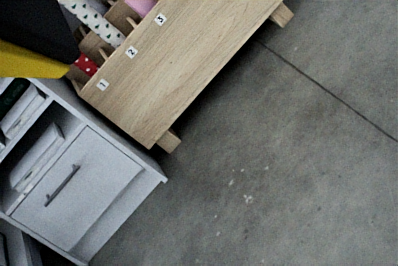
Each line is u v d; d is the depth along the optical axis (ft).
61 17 0.238
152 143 7.613
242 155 6.852
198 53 7.421
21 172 6.988
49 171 6.988
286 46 7.482
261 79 7.435
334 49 6.841
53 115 7.627
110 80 7.169
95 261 7.565
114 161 7.217
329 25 7.152
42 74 0.229
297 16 7.694
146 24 7.090
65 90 7.255
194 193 7.032
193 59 7.426
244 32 7.528
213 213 6.615
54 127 7.107
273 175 6.335
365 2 6.949
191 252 6.488
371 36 6.550
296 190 5.996
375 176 5.445
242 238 6.108
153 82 7.354
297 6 7.822
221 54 7.525
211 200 6.762
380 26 6.544
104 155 7.150
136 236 7.296
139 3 7.135
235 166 6.823
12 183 6.992
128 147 7.333
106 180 7.263
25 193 6.980
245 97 7.441
